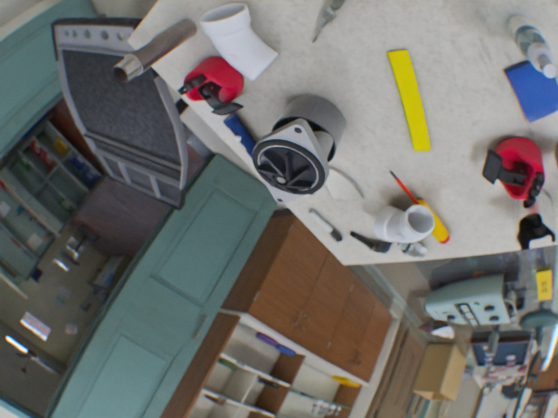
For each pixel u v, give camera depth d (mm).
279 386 2009
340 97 406
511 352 809
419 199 485
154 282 1641
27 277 2529
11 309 4963
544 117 282
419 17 275
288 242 2090
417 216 476
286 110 415
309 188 389
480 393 1977
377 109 396
